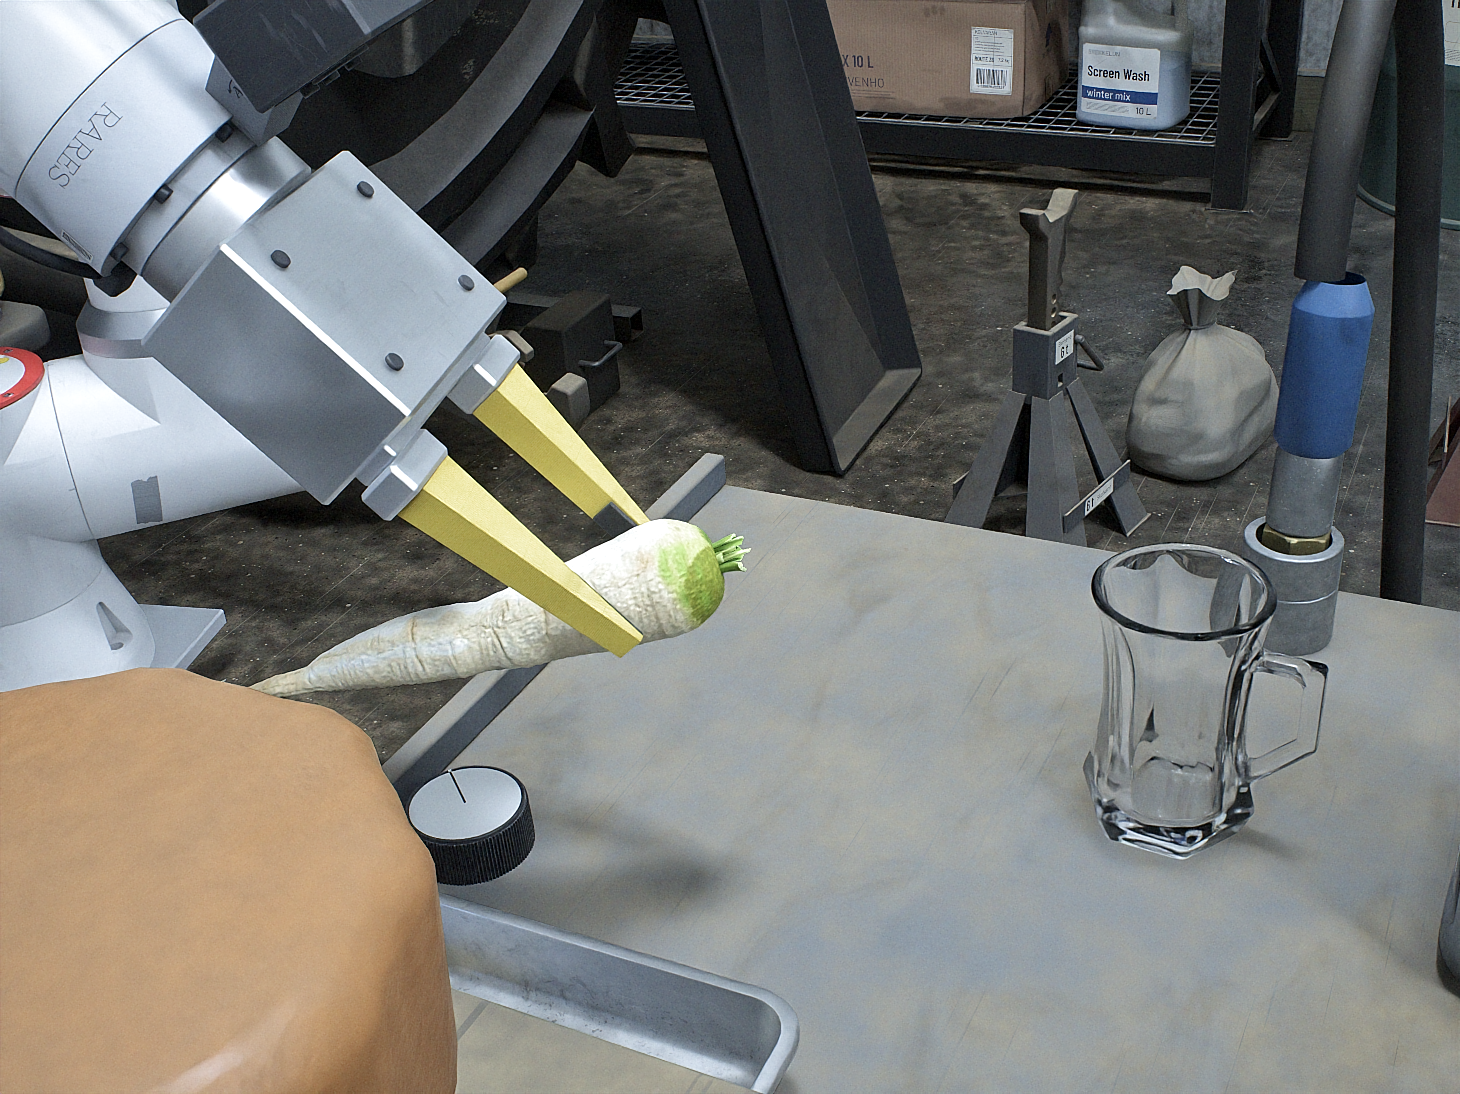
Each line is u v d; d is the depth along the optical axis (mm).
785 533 866
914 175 3995
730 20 2577
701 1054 557
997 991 579
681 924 619
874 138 3931
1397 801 650
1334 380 684
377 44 2068
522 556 531
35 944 139
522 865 654
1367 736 686
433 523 523
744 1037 549
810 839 656
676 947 609
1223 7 4047
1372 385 2847
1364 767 669
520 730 732
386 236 551
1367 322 677
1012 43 3731
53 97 485
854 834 656
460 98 2299
